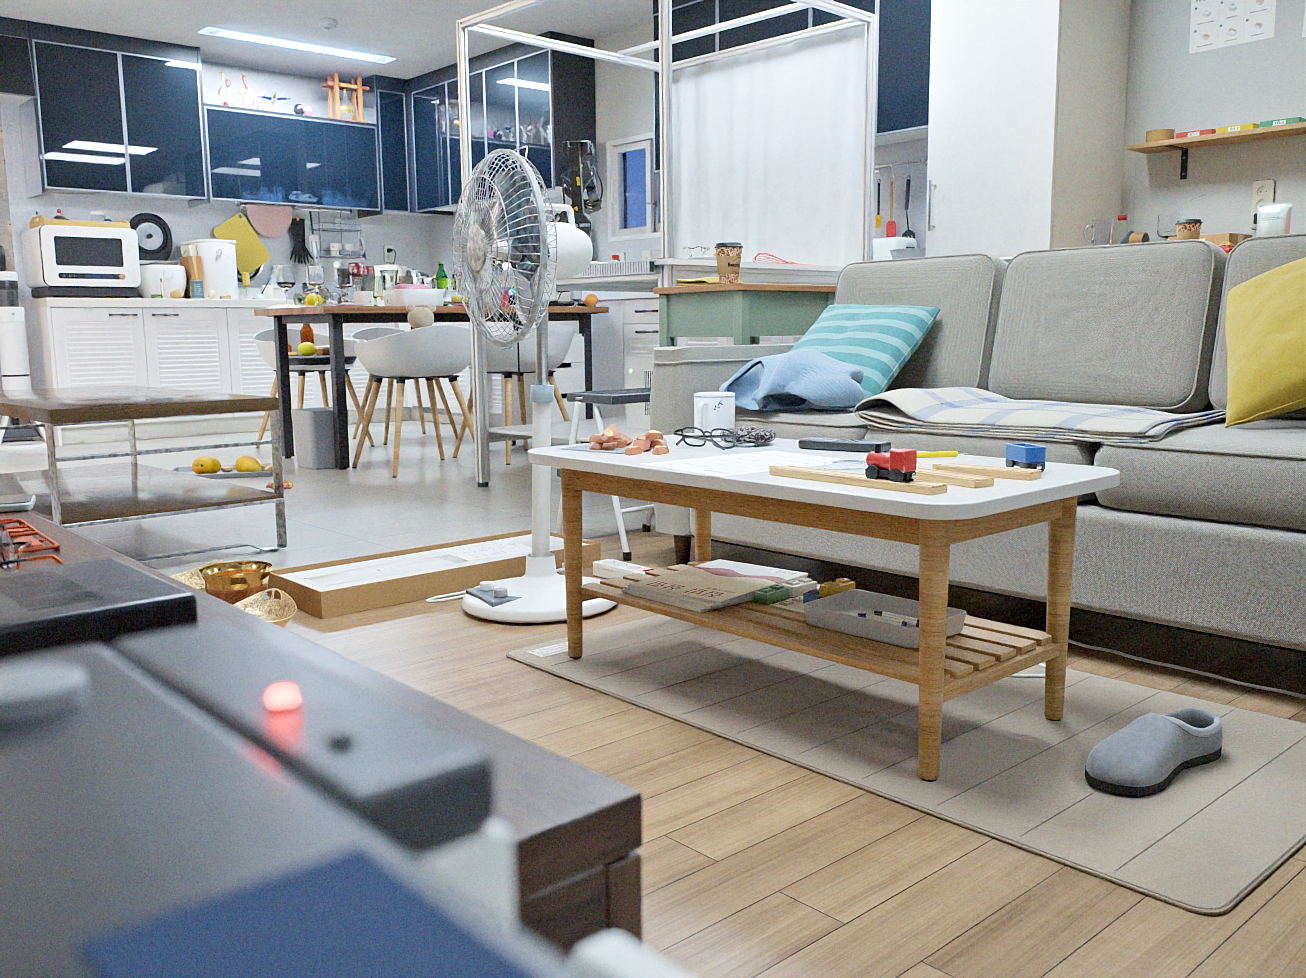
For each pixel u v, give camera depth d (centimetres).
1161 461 192.4
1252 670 201.5
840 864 130.9
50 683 17.5
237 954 10.5
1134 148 422.7
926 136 503.3
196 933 10.9
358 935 10.8
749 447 207.2
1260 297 213.6
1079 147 419.3
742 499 173.8
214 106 688.0
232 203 734.9
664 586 201.4
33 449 612.7
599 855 42.4
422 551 293.9
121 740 16.2
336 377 500.3
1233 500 184.0
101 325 636.2
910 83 472.8
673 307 336.3
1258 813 141.8
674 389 279.3
